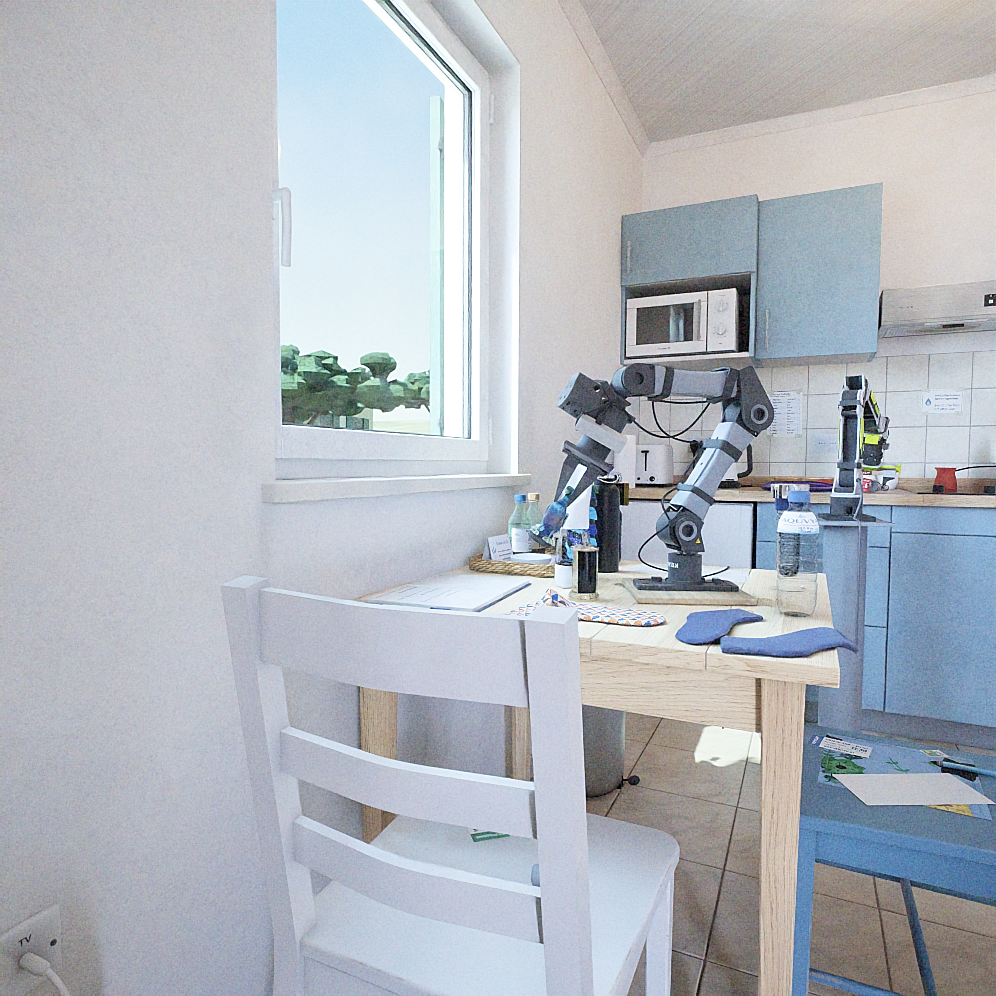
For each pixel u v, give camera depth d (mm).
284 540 1099
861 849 1018
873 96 2800
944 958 1356
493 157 1962
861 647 2160
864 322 2627
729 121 3009
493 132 1959
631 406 3201
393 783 639
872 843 1012
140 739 869
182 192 905
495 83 1949
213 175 951
